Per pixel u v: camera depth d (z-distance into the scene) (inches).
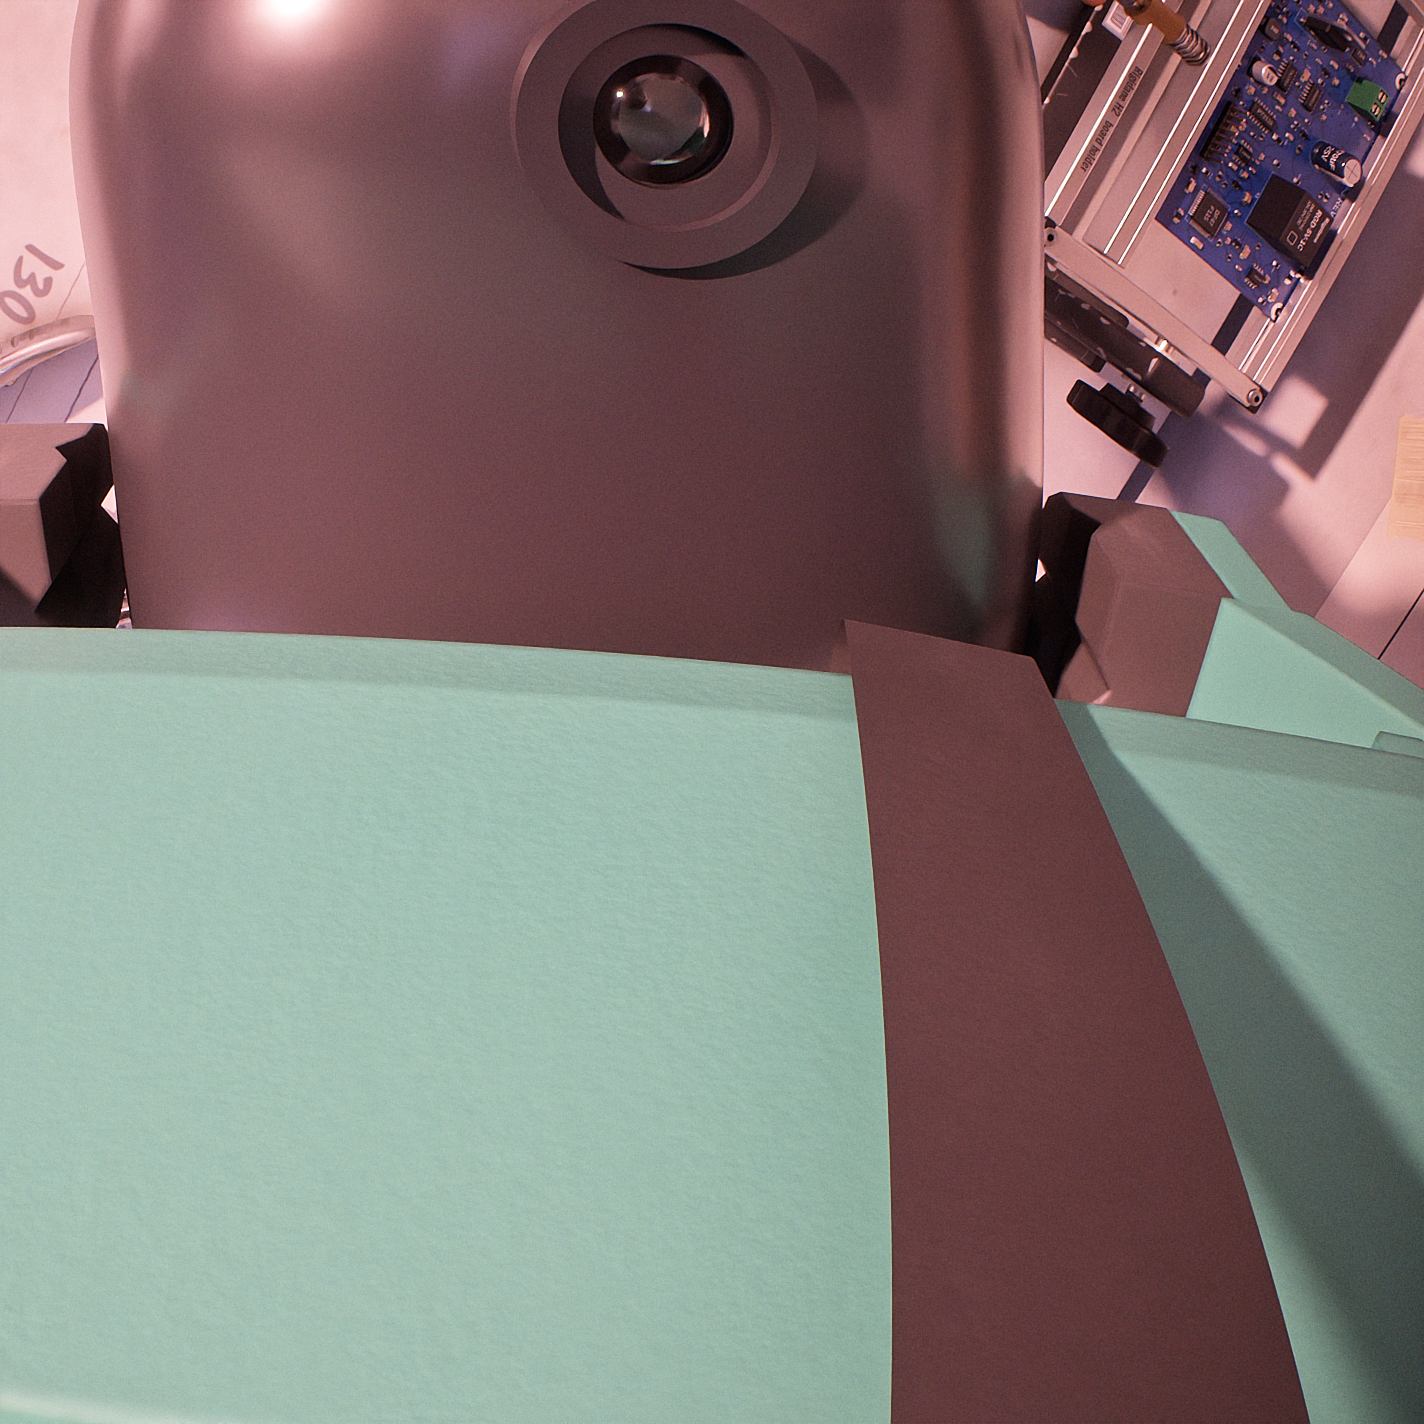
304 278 2.69
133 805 1.99
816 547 2.95
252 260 2.71
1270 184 11.19
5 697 2.21
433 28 2.27
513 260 2.56
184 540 3.36
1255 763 2.02
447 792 1.98
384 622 3.16
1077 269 11.88
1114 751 2.03
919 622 3.14
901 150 2.39
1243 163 11.08
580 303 2.61
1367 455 14.90
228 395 2.98
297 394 2.89
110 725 2.13
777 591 3.01
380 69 2.34
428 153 2.43
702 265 2.54
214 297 2.83
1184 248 15.79
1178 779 1.97
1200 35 10.20
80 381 16.18
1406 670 14.22
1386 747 2.58
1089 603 3.46
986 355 2.81
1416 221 13.66
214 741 2.09
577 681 2.20
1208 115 10.55
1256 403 12.95
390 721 2.11
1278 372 12.68
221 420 3.04
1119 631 3.34
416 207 2.51
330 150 2.47
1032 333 2.93
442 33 2.27
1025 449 3.09
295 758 2.05
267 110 2.46
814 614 3.06
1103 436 17.94
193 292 2.86
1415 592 14.10
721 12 2.13
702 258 2.49
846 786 1.97
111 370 3.36
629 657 2.30
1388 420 14.51
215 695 2.18
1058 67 13.66
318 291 2.70
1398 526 14.36
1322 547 15.70
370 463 2.93
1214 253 11.86
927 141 2.39
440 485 2.91
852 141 2.36
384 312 2.69
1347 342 15.14
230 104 2.49
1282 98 10.46
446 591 3.06
